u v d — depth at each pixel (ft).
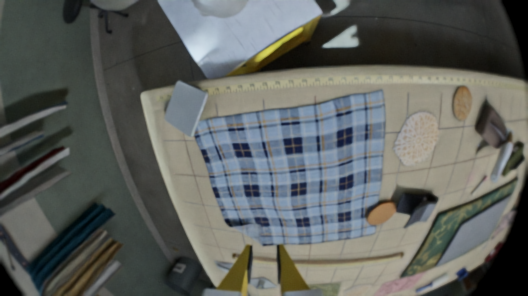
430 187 1.078
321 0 3.213
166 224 6.790
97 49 4.924
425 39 2.743
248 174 1.454
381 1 2.828
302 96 1.177
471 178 0.904
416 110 0.979
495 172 0.565
